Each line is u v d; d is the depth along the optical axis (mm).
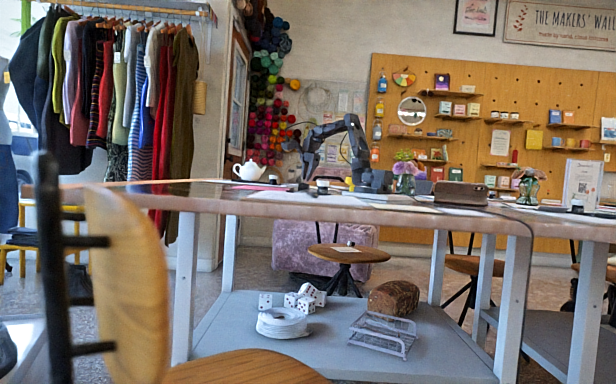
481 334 1717
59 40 2320
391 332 1369
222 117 2946
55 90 2318
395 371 1088
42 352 1200
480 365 1162
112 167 2430
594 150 4066
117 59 2313
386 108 4013
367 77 4048
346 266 1990
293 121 3969
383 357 1170
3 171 2730
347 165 4098
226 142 3136
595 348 1081
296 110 4058
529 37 4026
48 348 359
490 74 4007
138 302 332
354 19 4013
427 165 4052
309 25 4010
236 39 3253
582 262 1103
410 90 4006
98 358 1541
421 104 4008
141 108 2365
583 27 4027
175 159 2476
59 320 354
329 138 4079
